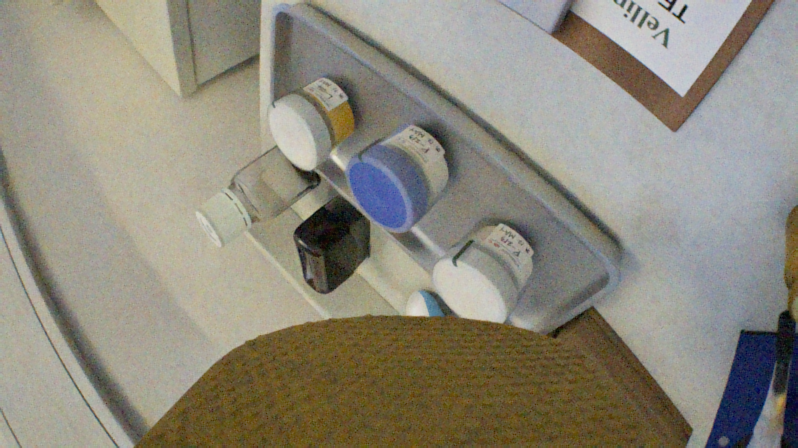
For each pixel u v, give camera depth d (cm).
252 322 47.0
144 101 57.6
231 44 57.7
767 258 14.9
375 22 24.2
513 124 22.3
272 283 49.7
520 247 25.4
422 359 10.4
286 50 30.3
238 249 50.6
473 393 8.5
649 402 24.4
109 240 46.8
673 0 12.0
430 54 23.1
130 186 50.8
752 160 13.5
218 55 57.3
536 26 17.7
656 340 23.5
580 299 24.4
